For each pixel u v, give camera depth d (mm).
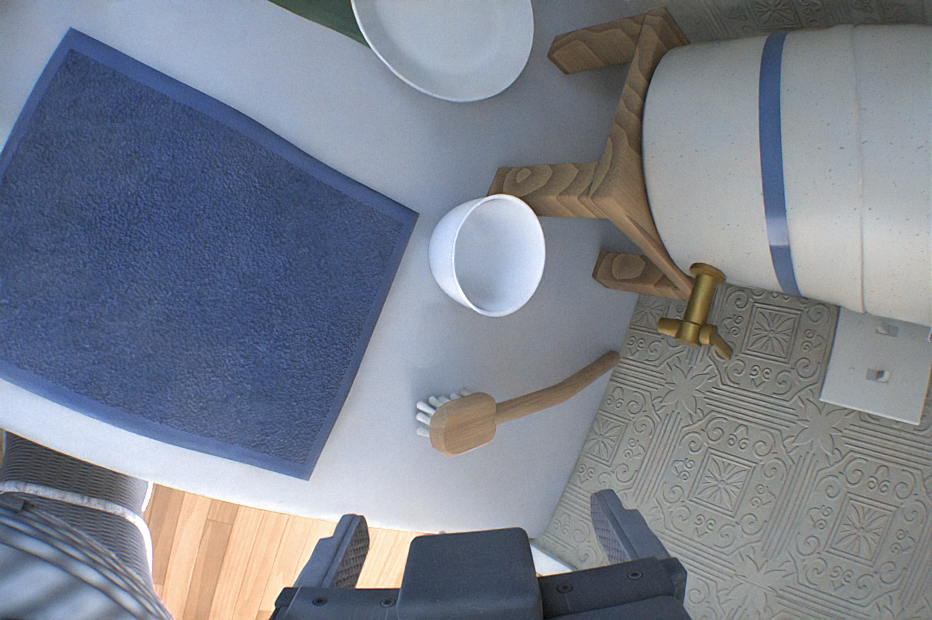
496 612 90
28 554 178
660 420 497
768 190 247
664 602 104
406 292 379
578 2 445
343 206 330
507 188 391
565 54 411
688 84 283
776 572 337
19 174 190
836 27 208
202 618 1144
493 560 107
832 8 330
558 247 474
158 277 261
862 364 346
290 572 1326
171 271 266
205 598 1150
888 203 184
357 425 369
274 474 331
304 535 1344
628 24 356
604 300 532
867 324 353
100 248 234
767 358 430
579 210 350
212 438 294
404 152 358
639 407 522
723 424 441
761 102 238
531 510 517
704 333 319
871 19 306
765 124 237
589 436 555
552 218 463
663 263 373
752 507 384
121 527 500
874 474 304
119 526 498
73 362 229
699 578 391
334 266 333
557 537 529
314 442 342
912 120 159
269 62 282
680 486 450
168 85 240
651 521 456
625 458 510
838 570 292
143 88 230
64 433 231
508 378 460
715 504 414
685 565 408
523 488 501
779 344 425
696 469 445
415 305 385
